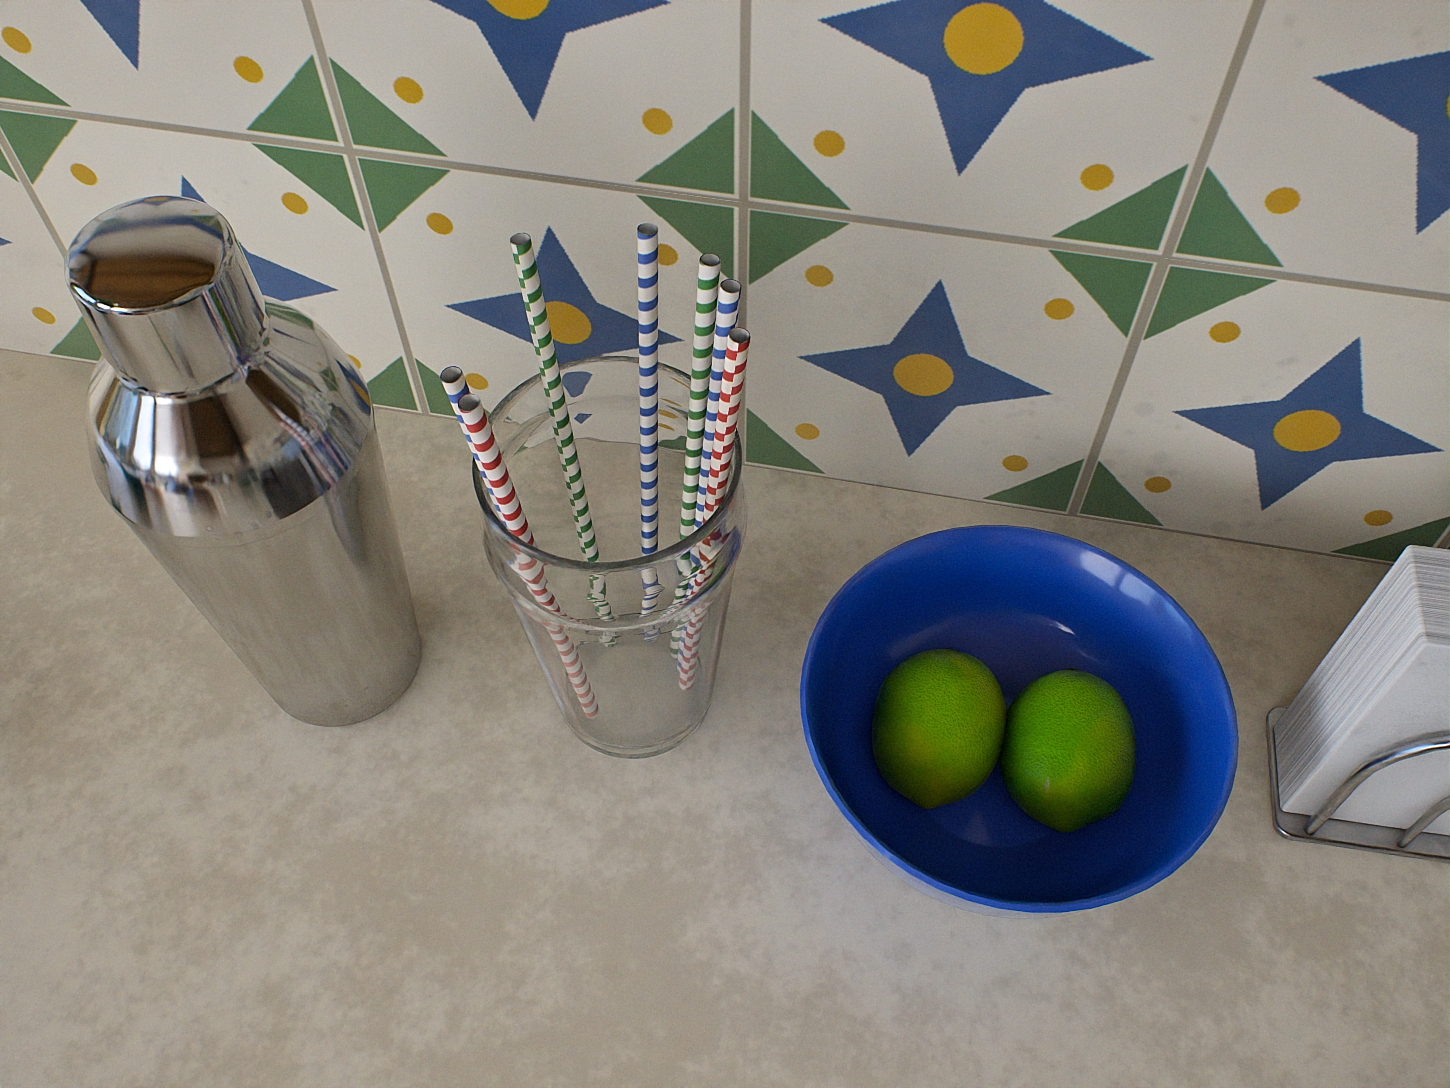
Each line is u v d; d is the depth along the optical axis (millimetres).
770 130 443
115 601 554
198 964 468
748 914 478
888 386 533
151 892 483
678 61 428
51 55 478
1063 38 395
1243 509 552
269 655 463
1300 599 554
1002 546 504
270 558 408
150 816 500
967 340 504
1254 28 381
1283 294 457
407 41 442
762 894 482
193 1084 446
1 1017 458
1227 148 414
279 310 399
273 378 383
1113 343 491
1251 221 435
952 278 480
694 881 485
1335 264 442
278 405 383
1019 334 496
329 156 491
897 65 413
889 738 472
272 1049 452
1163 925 476
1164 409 513
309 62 457
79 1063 450
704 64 427
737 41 417
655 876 486
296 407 387
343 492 410
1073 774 457
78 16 461
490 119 462
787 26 410
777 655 539
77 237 356
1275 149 411
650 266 388
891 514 579
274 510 392
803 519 577
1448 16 367
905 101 423
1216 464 533
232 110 482
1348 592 555
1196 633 474
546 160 472
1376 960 469
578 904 480
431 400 600
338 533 420
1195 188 429
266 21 447
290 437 386
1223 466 533
